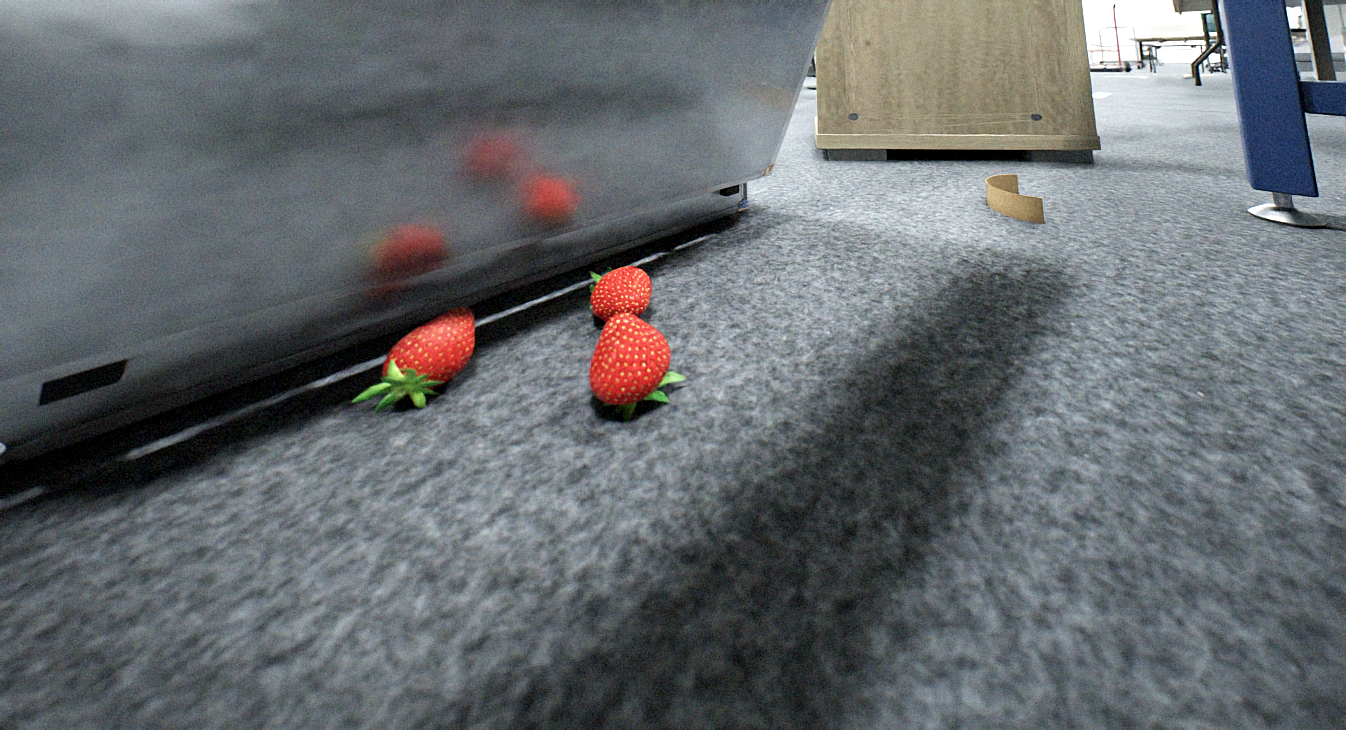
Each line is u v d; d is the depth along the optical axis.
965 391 0.195
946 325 0.244
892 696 0.101
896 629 0.113
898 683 0.103
